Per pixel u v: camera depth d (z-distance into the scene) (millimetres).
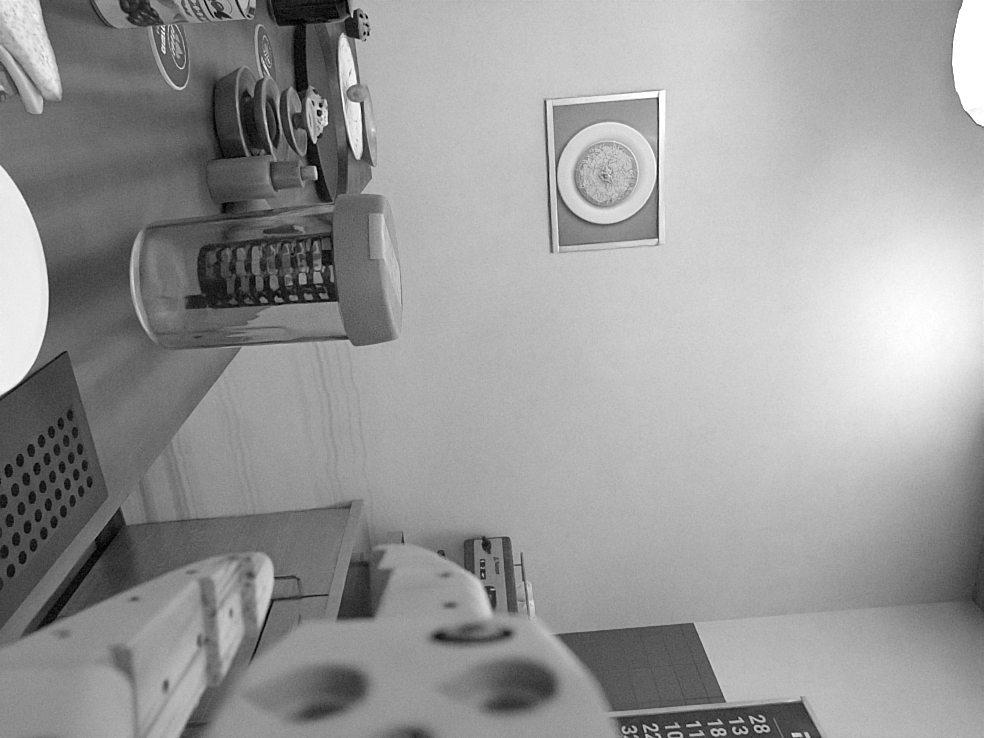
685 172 2238
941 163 2252
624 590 2751
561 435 2526
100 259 578
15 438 441
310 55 1418
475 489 2587
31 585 455
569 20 2085
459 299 2352
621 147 2204
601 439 2536
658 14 2087
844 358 2461
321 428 2490
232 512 2589
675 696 2499
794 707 2417
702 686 2529
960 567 2762
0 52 393
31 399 467
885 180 2265
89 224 566
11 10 385
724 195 2265
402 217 2259
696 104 2173
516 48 2106
